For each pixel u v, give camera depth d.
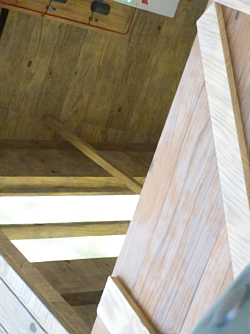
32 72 5.194
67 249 4.150
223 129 1.584
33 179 4.756
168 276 1.704
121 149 5.866
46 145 5.497
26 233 4.068
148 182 1.867
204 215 1.623
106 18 5.294
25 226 4.057
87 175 4.992
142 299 1.786
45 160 5.298
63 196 4.834
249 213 1.452
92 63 5.417
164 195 1.787
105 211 4.766
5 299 2.442
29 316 2.321
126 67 5.582
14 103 5.213
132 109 5.756
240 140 1.534
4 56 5.038
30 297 2.305
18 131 5.315
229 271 1.506
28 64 5.155
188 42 5.790
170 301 1.677
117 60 5.518
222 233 1.552
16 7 4.910
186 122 1.761
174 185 1.756
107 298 1.898
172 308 1.664
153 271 1.766
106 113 5.646
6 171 4.938
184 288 1.637
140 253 1.836
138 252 1.846
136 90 5.708
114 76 5.558
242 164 1.504
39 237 4.124
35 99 5.288
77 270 3.897
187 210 1.686
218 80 1.636
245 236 1.449
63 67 5.306
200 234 1.623
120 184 5.135
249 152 1.524
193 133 1.725
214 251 1.565
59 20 5.110
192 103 1.753
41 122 5.384
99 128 5.665
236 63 1.623
